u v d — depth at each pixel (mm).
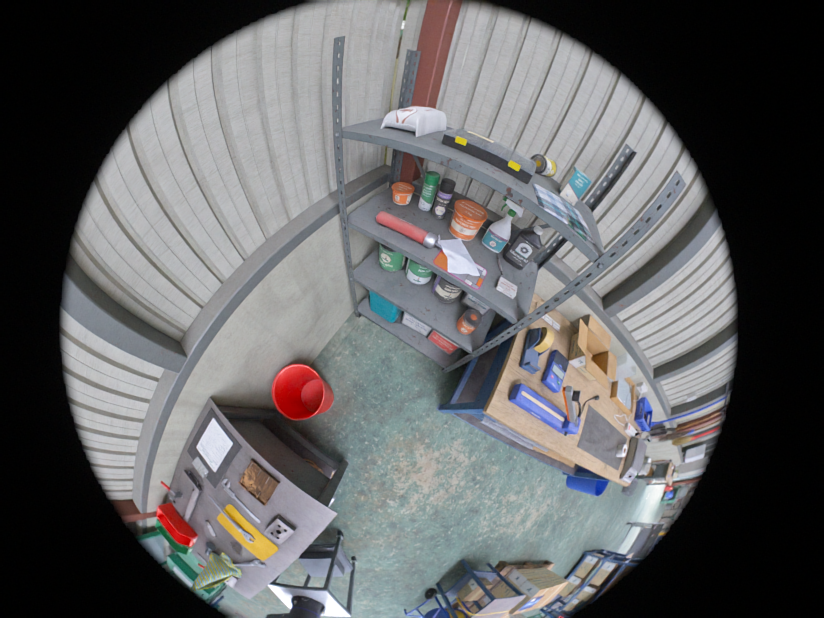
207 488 443
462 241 853
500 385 796
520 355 860
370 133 431
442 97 516
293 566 764
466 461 1388
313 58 197
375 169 944
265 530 415
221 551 274
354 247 1165
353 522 1099
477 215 747
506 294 763
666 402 604
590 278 398
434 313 1197
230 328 629
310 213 750
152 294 308
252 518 445
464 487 1296
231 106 184
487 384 1109
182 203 278
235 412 776
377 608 583
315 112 424
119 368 203
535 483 1307
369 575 845
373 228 822
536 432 724
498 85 343
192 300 488
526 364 797
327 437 1363
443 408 1426
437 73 369
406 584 809
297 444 1166
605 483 909
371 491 1233
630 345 729
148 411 337
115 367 183
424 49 253
